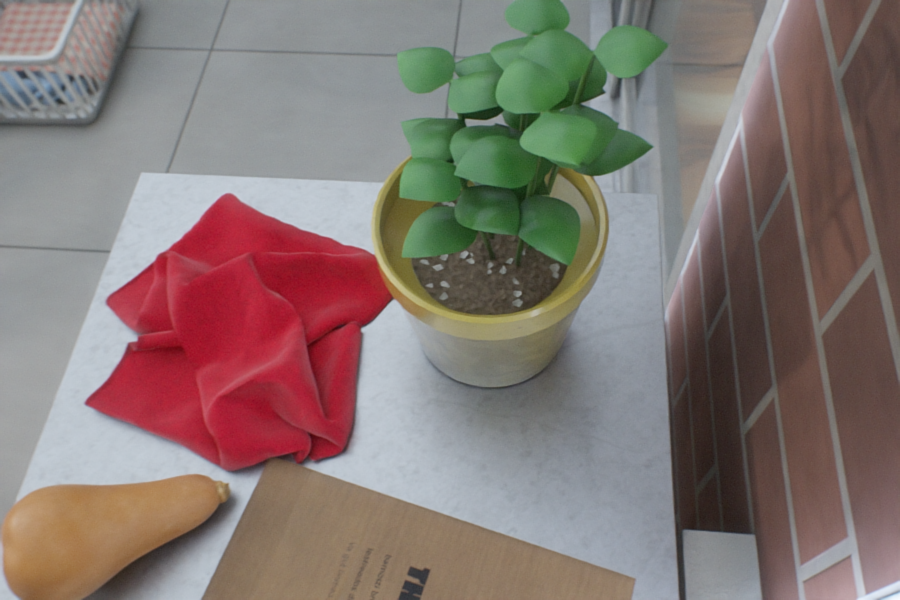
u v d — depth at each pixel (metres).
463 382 0.514
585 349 0.528
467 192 0.381
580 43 0.339
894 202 0.323
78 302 1.533
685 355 0.717
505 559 0.456
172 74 1.852
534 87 0.322
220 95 1.810
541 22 0.370
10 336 1.499
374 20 1.923
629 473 0.483
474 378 0.498
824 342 0.390
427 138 0.380
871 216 0.344
